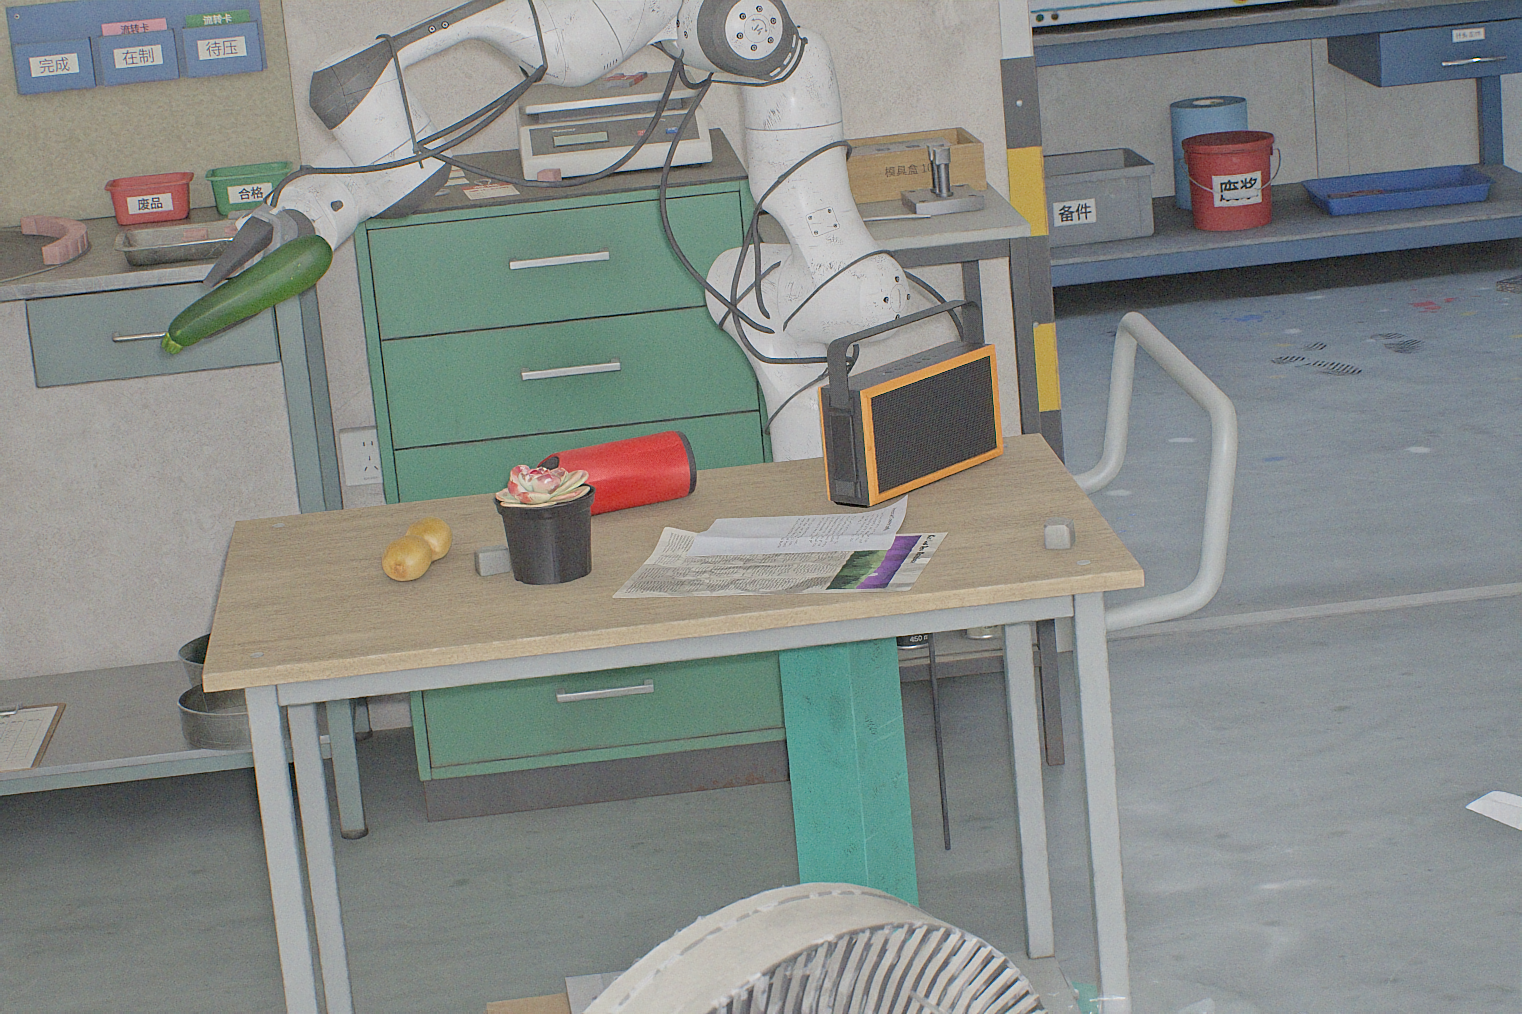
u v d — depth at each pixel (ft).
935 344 18.444
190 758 16.856
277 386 18.189
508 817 17.120
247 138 17.832
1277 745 17.119
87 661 18.444
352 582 11.985
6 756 16.982
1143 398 24.449
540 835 16.825
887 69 18.080
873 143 17.922
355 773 16.939
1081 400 24.561
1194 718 17.631
